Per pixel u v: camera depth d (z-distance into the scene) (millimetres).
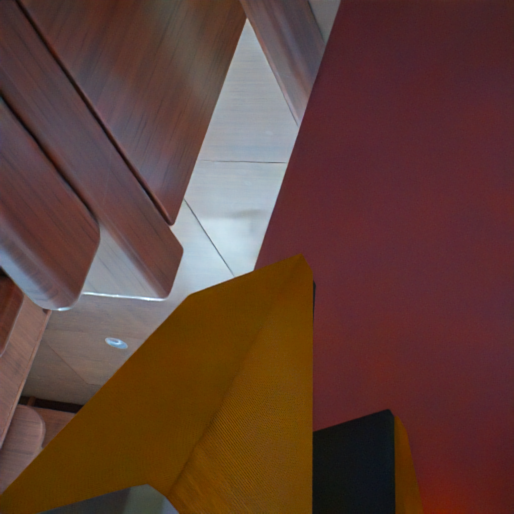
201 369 98
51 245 261
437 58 194
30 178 251
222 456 83
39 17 249
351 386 163
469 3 197
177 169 320
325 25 329
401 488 130
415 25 203
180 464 77
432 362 156
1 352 328
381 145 190
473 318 156
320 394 166
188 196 2198
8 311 328
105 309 2838
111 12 279
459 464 143
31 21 248
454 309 159
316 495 133
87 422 97
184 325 117
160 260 313
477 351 152
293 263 123
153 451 82
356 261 178
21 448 2647
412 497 132
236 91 1838
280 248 192
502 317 152
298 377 108
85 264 276
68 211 267
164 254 315
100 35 275
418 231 173
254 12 299
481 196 168
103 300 2788
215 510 78
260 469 89
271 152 1976
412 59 198
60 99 260
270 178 2056
